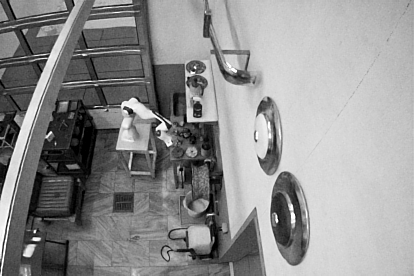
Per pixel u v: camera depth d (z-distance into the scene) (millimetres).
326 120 639
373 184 459
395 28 369
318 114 680
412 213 352
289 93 872
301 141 796
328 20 583
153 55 3091
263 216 1219
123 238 3295
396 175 395
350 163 539
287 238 816
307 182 758
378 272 422
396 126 393
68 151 3038
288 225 807
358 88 497
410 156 362
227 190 2278
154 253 3222
